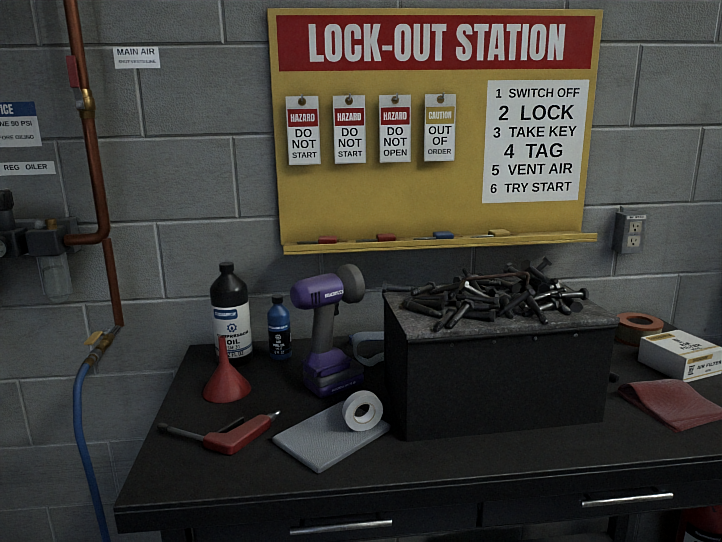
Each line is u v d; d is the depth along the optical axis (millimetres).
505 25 1253
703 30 1317
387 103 1260
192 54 1213
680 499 985
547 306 968
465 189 1357
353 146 1278
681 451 914
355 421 959
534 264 1450
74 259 1317
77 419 1031
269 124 1274
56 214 1282
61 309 1349
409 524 935
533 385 960
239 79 1239
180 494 834
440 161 1330
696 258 1497
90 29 1177
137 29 1187
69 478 1489
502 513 950
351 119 1261
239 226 1337
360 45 1233
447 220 1375
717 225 1474
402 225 1367
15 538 1528
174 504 818
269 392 1137
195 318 1394
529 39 1267
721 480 982
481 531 1696
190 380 1194
